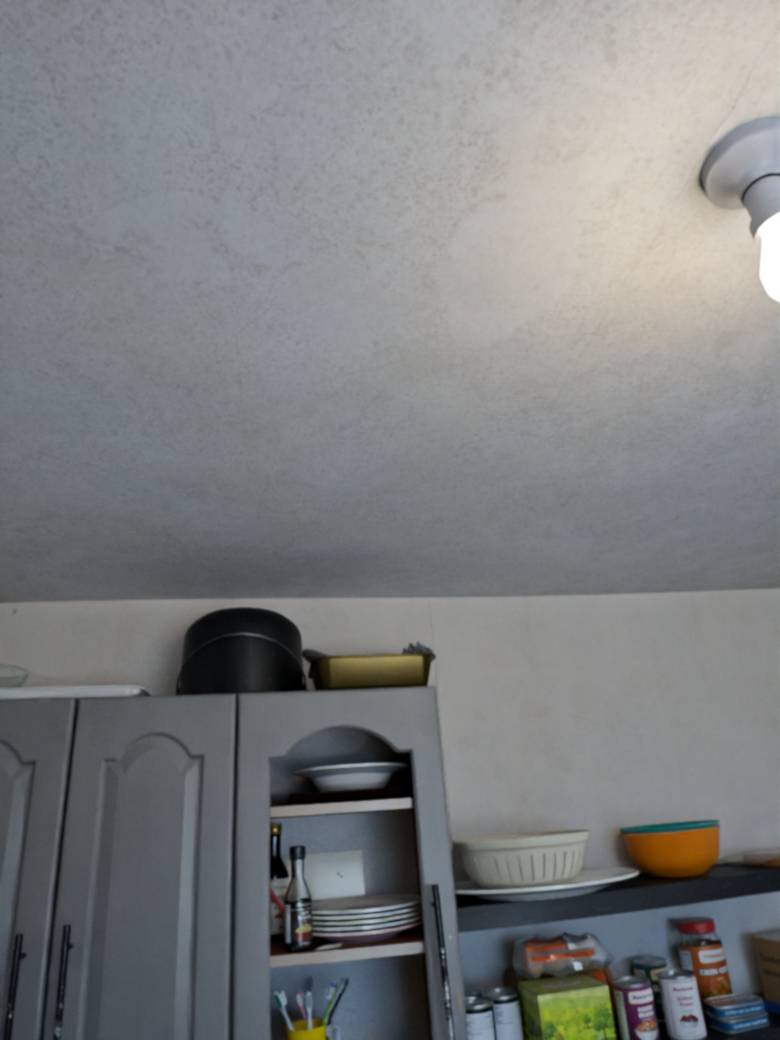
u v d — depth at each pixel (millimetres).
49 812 1123
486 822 1520
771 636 1844
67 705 1204
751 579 1813
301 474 1080
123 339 754
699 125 560
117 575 1461
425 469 1092
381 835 1459
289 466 1052
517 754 1599
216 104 511
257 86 501
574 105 536
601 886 1259
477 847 1263
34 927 1045
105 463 1009
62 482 1056
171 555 1372
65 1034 988
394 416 942
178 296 699
